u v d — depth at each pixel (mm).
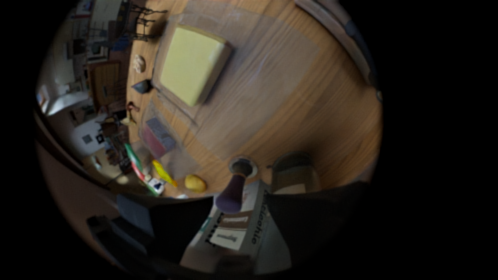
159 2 133
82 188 799
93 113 4875
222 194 121
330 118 85
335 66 61
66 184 404
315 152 109
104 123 3550
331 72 68
